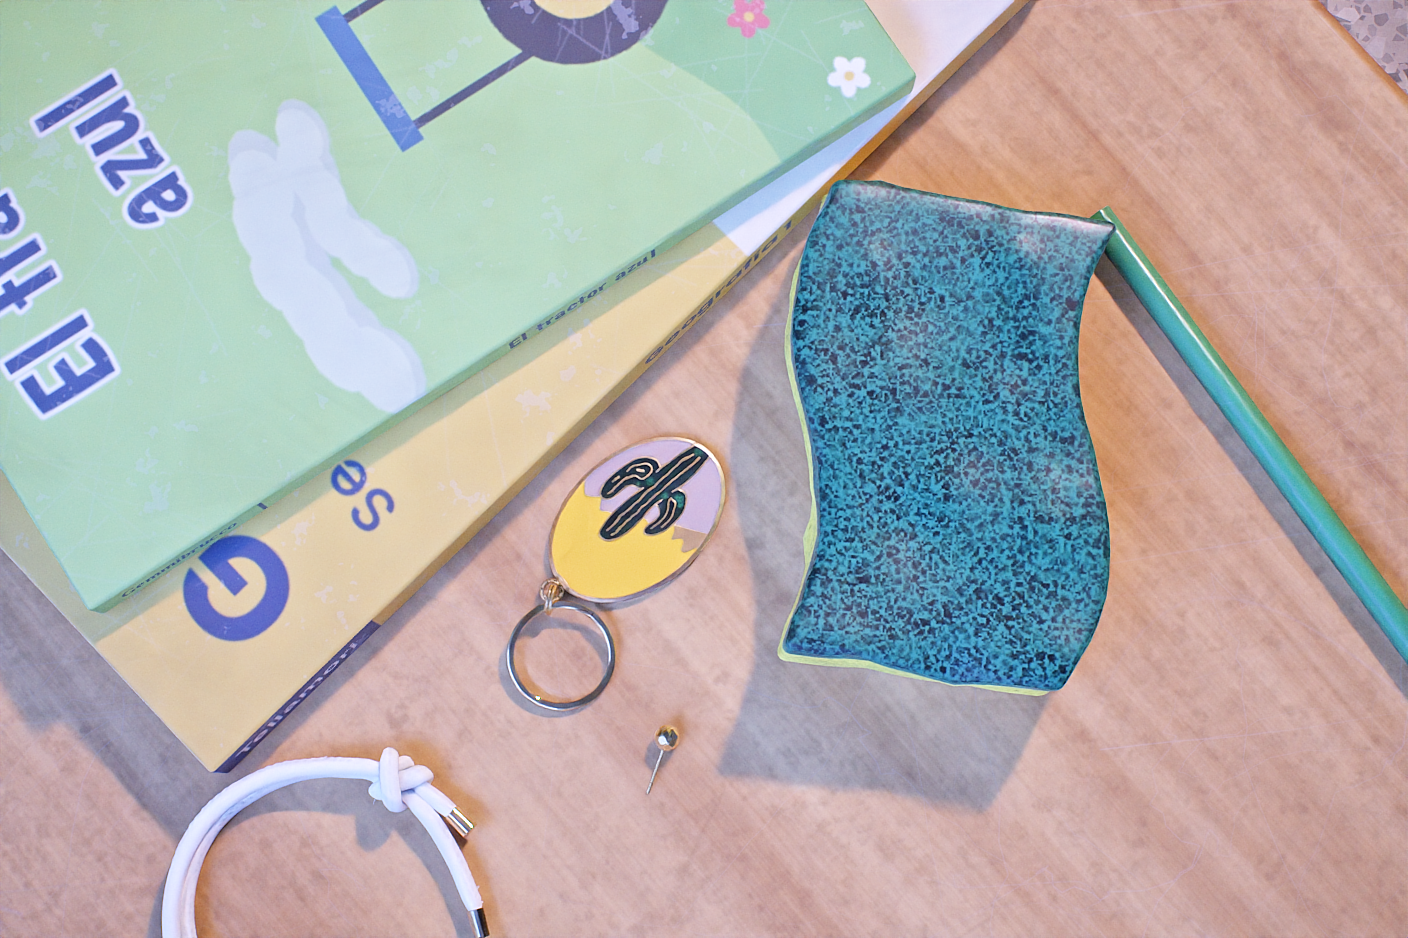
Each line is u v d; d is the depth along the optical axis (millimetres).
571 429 490
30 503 475
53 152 487
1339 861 487
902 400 477
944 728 493
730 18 491
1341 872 487
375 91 489
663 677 495
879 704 494
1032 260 482
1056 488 475
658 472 500
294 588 482
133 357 480
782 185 496
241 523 483
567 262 483
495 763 492
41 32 492
